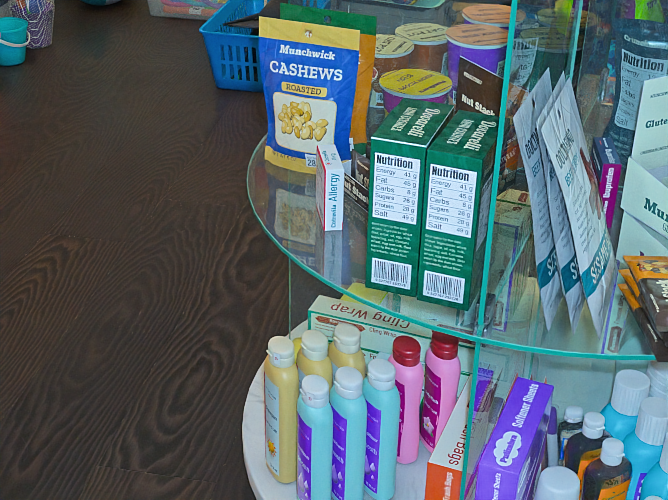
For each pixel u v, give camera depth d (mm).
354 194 1272
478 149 1006
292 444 1383
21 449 1593
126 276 2031
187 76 2968
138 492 1518
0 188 2343
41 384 1732
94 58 3079
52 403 1690
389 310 1071
